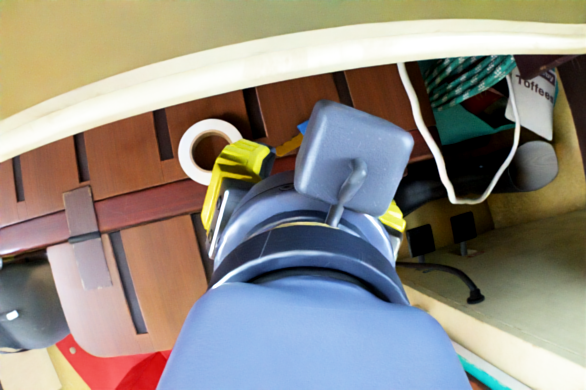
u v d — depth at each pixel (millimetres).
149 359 776
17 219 302
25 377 659
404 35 78
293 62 76
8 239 298
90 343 302
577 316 289
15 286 398
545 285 415
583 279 368
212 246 116
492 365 369
